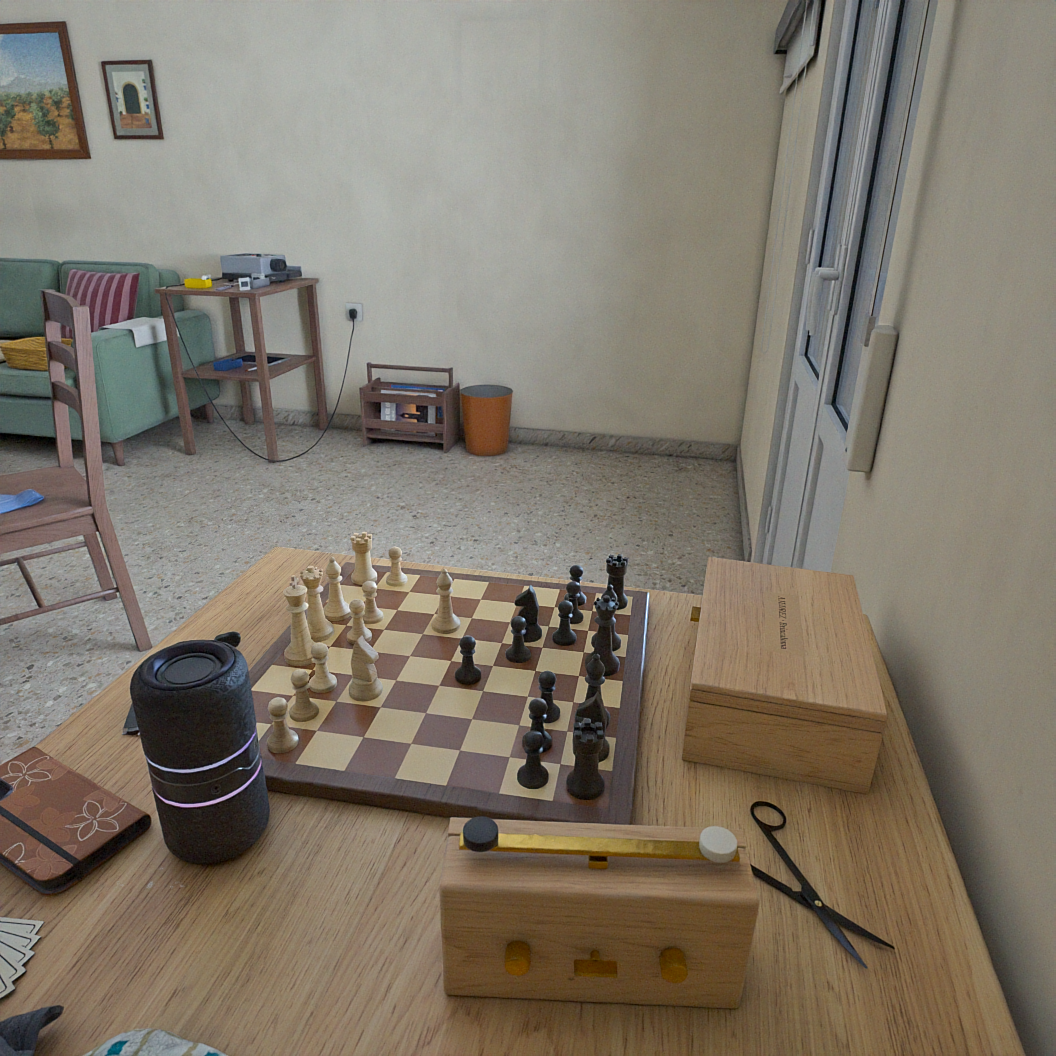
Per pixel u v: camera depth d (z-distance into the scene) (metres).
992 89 0.759
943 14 0.957
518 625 0.807
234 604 0.955
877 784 0.682
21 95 3.857
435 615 0.906
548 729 0.720
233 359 3.764
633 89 3.287
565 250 3.601
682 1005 0.491
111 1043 0.450
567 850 0.470
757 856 0.607
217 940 0.532
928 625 0.794
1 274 3.989
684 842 0.476
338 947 0.529
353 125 3.587
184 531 2.950
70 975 0.506
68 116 3.848
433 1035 0.475
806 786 0.679
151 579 2.594
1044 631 0.548
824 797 0.667
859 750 0.656
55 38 3.709
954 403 0.783
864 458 1.092
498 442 3.797
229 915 0.551
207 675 0.554
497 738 0.707
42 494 2.061
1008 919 0.555
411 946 0.531
